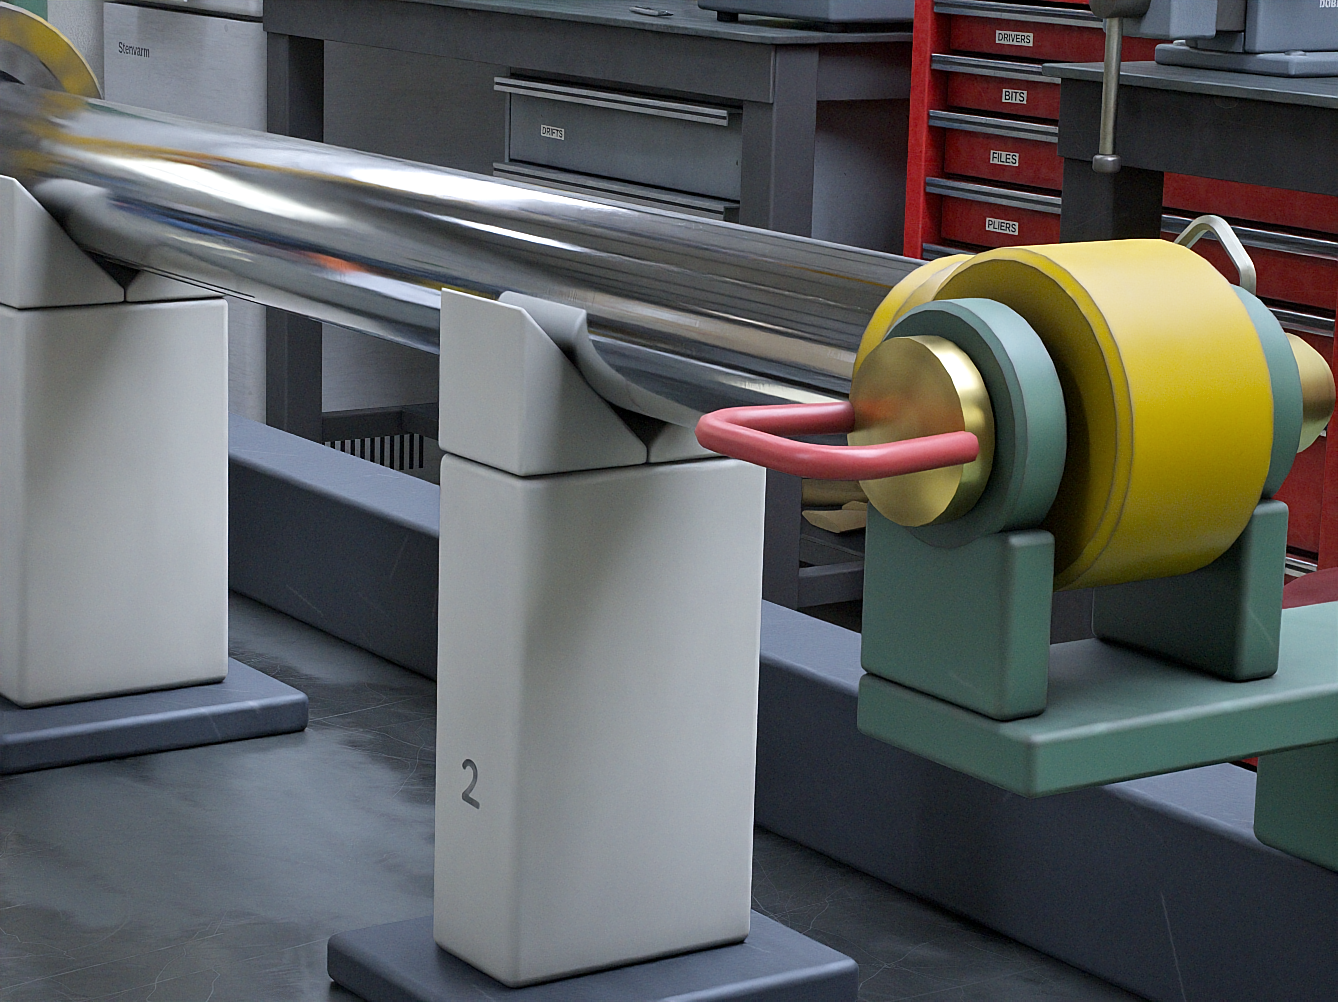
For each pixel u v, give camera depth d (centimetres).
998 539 57.1
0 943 78.6
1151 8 270.4
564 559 71.4
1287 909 72.5
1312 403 61.8
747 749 75.4
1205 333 57.9
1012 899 80.5
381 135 508.1
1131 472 56.7
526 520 70.7
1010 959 79.5
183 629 97.0
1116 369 56.6
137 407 94.8
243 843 86.8
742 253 66.6
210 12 508.0
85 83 103.7
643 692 73.3
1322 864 70.3
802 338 63.6
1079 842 78.2
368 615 106.6
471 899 73.8
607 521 71.9
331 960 76.3
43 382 92.9
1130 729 58.1
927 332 58.2
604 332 69.2
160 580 96.2
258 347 503.3
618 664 72.8
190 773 93.0
